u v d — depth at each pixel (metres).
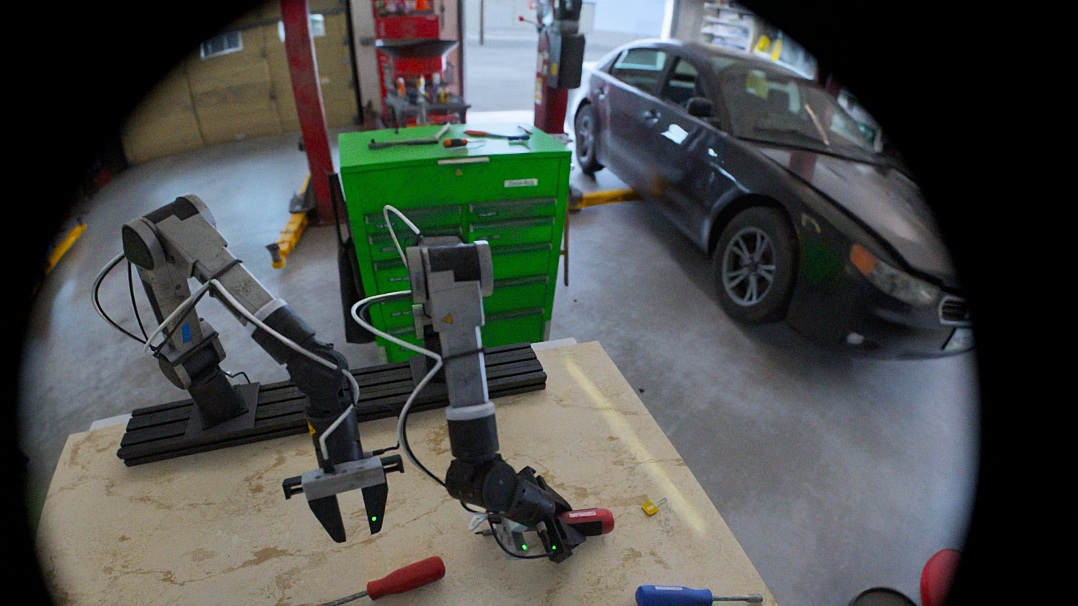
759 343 2.469
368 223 1.467
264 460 0.742
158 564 0.598
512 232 1.654
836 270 1.841
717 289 2.700
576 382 0.903
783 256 2.111
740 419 2.029
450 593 0.593
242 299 0.453
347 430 0.507
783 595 1.431
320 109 2.877
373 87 5.915
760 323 2.429
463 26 5.521
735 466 1.831
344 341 2.372
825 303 1.936
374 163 1.327
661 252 3.250
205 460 0.737
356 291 1.850
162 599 0.561
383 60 5.617
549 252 1.768
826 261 1.878
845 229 1.783
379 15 4.940
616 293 2.793
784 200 2.041
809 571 1.491
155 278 0.497
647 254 3.213
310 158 3.106
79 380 2.124
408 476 0.728
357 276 1.763
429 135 1.593
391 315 1.768
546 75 2.898
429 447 0.772
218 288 0.425
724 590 0.600
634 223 3.628
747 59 2.634
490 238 1.646
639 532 0.665
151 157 5.509
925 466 1.839
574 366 0.939
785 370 2.302
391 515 0.675
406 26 5.056
